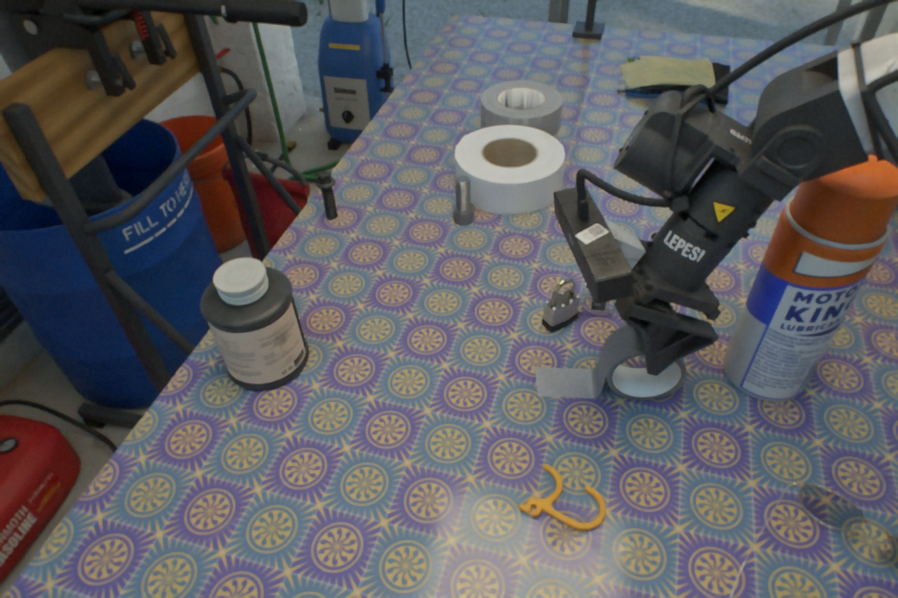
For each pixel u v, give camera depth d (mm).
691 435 625
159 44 1255
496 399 662
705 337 570
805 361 607
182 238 1504
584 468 602
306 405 662
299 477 601
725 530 555
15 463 1393
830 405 647
